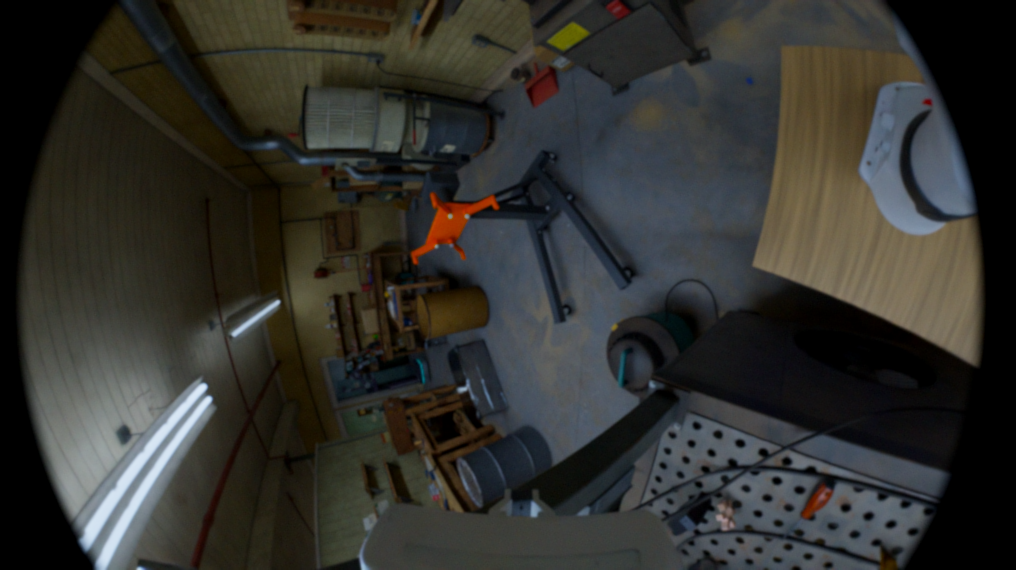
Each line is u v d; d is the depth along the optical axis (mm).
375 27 1008
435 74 1769
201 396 1275
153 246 1220
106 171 605
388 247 5239
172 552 607
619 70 937
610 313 1473
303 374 4535
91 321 561
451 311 2486
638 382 926
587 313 1625
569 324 1774
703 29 681
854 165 177
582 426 1767
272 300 3659
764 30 485
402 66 1595
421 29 1104
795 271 291
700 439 353
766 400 296
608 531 130
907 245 128
